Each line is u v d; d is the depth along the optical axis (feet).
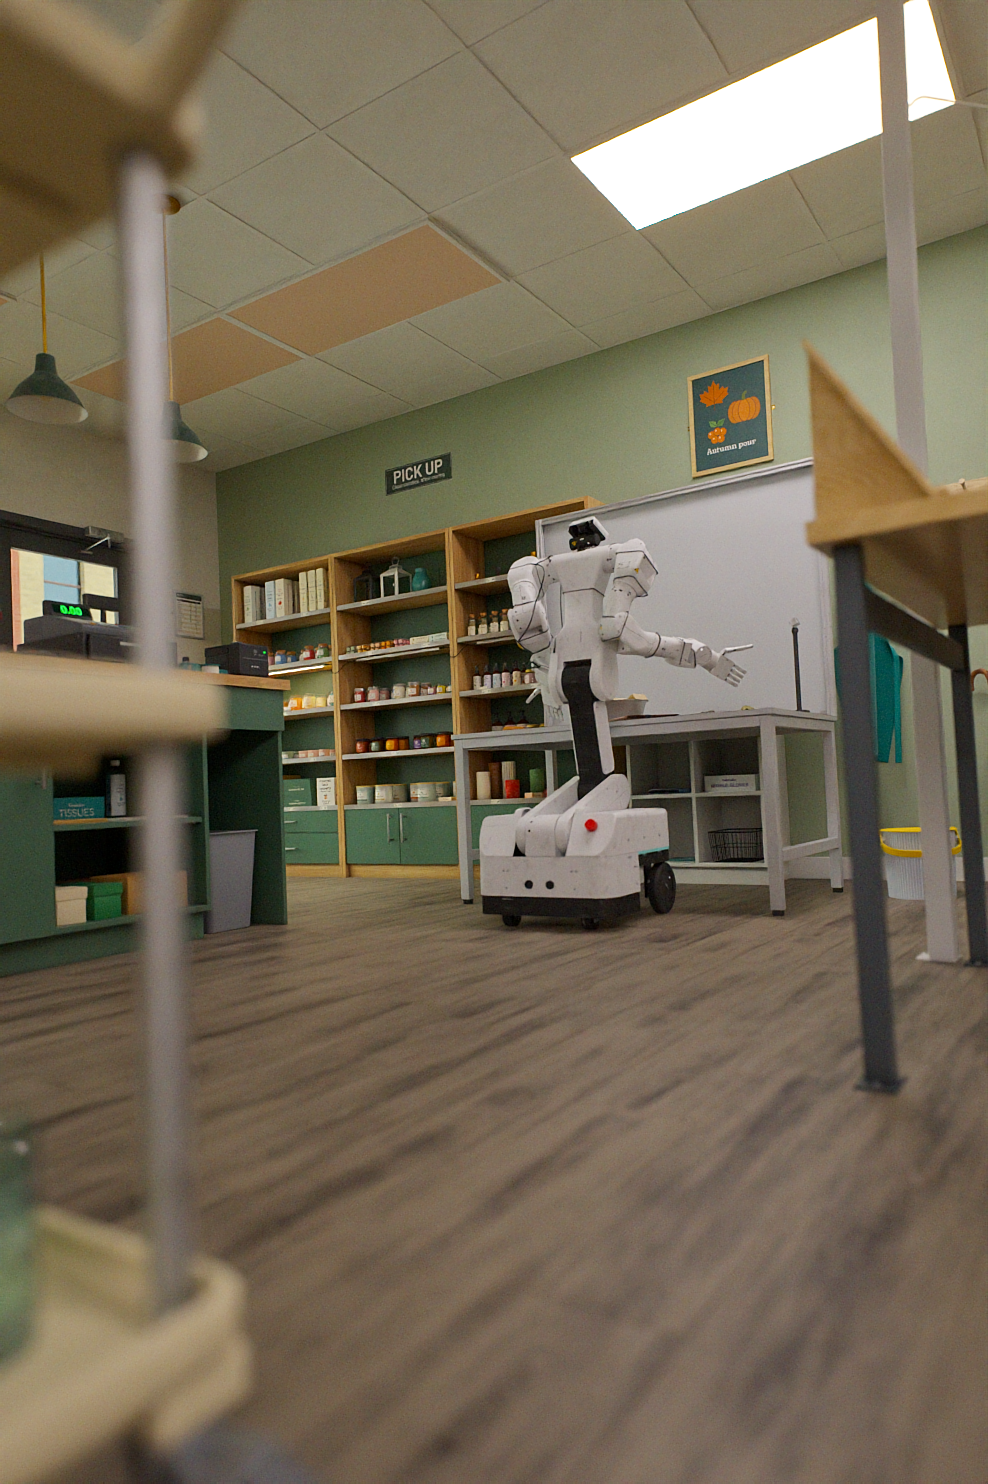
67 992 8.318
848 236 13.832
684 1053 5.600
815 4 9.742
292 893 16.074
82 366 16.838
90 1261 2.119
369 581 18.846
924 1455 2.263
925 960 8.078
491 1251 3.310
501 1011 6.849
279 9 9.494
